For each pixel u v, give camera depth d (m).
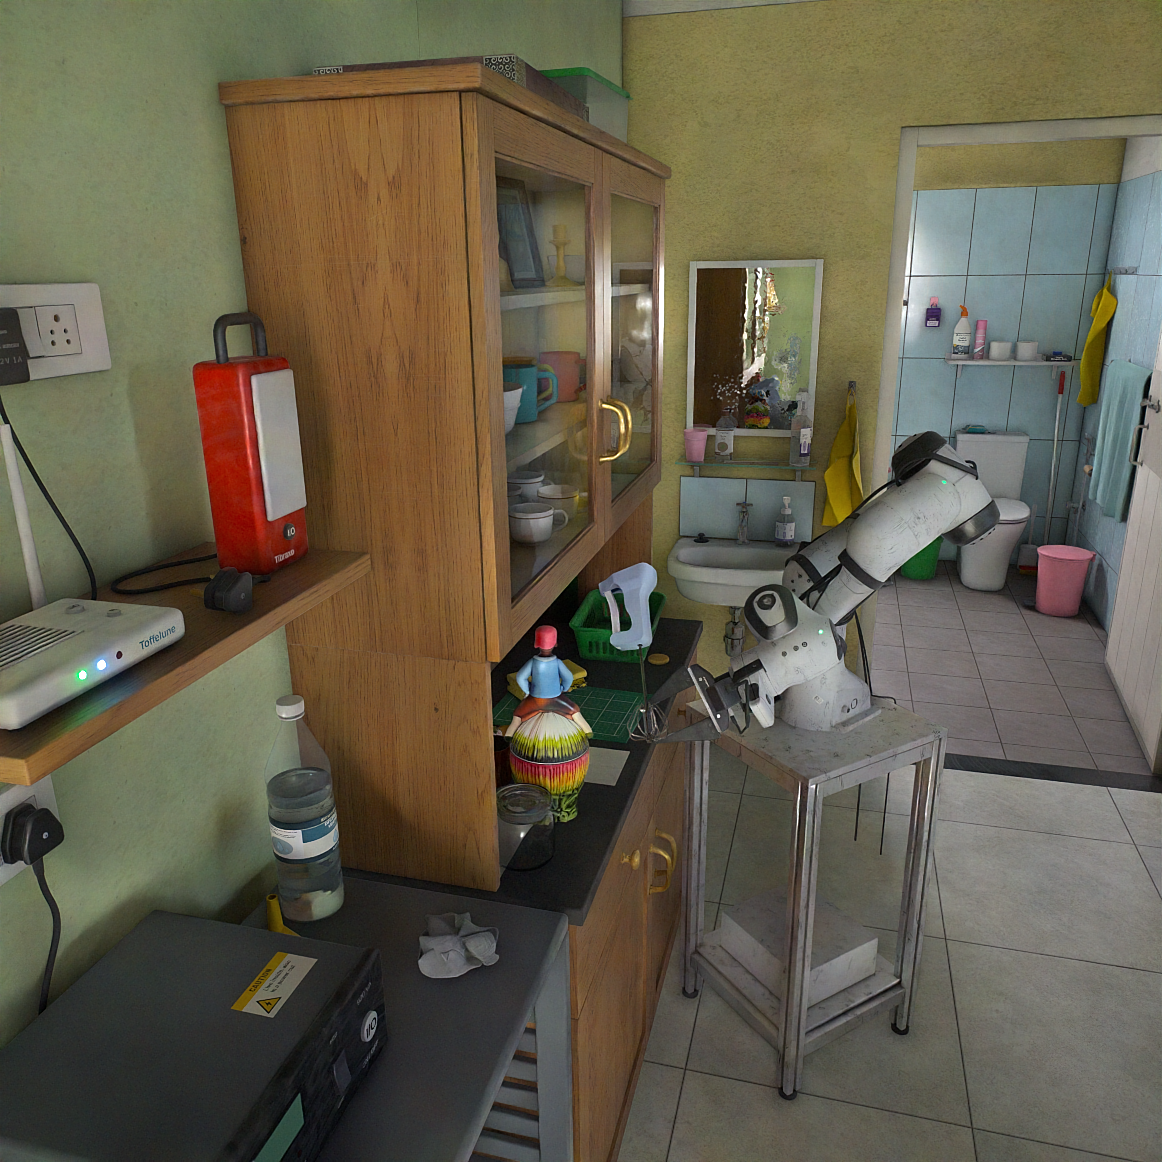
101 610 0.814
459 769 1.322
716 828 3.020
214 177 1.117
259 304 1.190
